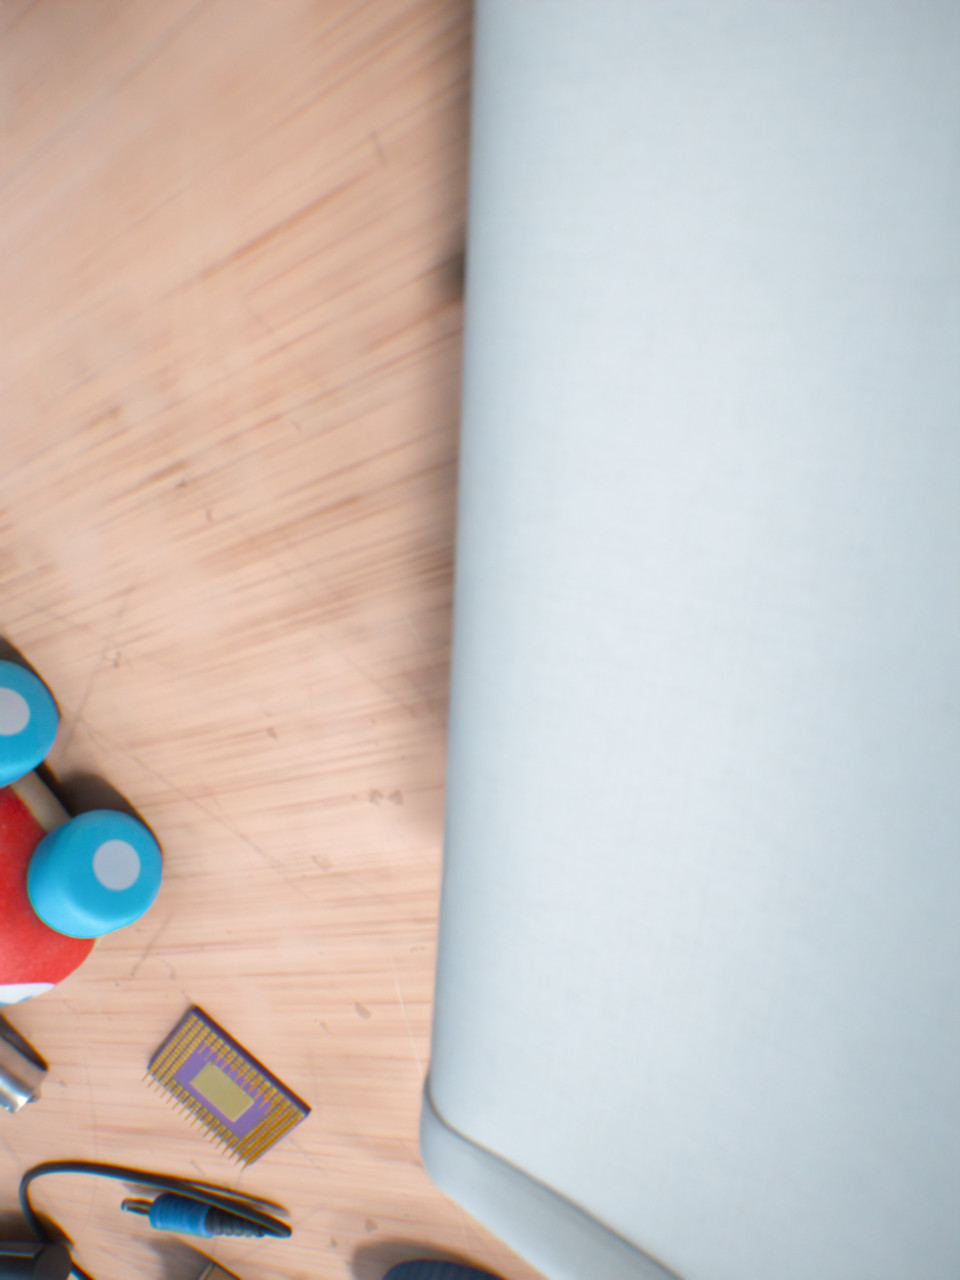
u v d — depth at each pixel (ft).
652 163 0.268
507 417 0.311
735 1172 0.321
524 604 0.320
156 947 0.819
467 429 0.333
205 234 0.510
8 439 0.640
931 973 0.262
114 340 0.566
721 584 0.285
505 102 0.290
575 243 0.284
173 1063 0.874
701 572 0.288
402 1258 0.859
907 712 0.257
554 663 0.318
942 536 0.243
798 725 0.281
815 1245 0.305
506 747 0.337
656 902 0.319
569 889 0.334
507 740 0.336
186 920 0.782
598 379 0.289
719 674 0.291
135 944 0.831
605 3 0.265
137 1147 0.996
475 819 0.356
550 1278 0.370
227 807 0.699
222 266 0.514
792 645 0.277
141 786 0.733
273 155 0.475
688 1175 0.332
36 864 0.693
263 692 0.634
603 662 0.309
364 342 0.496
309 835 0.673
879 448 0.252
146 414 0.579
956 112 0.226
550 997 0.349
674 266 0.272
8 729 0.688
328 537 0.558
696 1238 0.334
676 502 0.287
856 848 0.275
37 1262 1.139
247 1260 0.995
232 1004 0.805
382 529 0.540
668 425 0.283
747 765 0.292
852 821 0.274
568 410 0.296
